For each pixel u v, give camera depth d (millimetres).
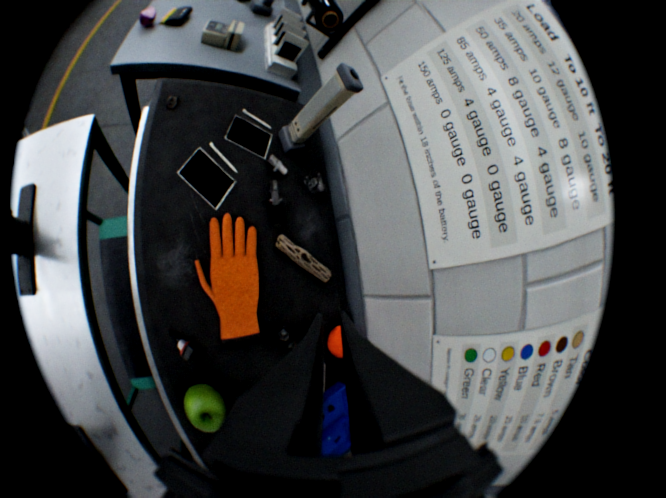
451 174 267
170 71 359
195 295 263
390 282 395
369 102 408
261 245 362
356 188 470
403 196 362
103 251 463
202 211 300
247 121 389
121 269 520
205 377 232
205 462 154
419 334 325
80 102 422
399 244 375
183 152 288
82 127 128
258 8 561
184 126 293
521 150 147
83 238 145
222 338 266
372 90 395
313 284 421
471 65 187
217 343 265
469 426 162
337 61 479
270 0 552
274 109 447
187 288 257
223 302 281
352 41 418
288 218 414
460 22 172
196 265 269
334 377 400
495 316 191
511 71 123
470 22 152
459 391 215
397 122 354
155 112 251
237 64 484
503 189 185
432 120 283
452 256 272
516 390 104
